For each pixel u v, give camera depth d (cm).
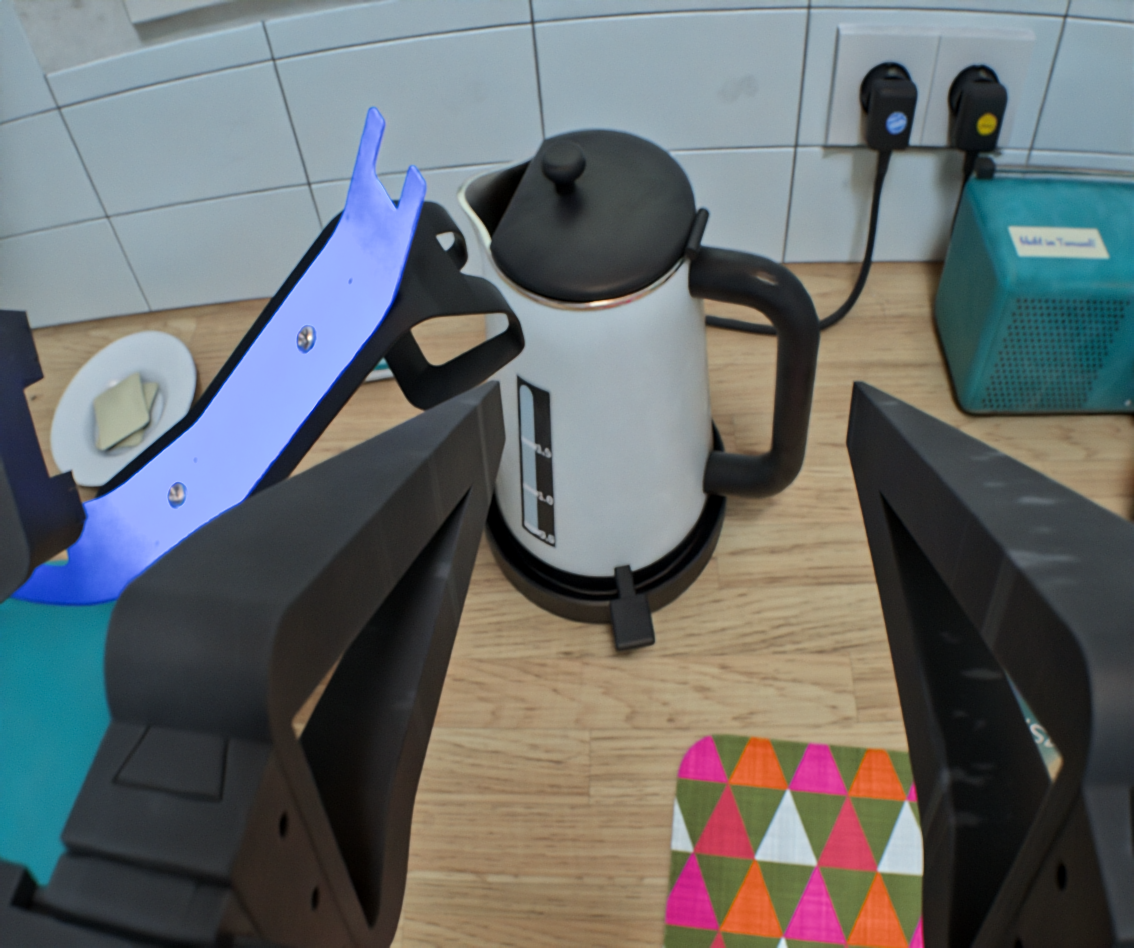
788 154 64.0
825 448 62.2
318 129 66.6
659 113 63.0
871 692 52.9
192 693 8.1
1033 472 9.4
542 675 57.5
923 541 10.3
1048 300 51.7
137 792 7.9
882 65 56.7
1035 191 54.6
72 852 7.8
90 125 67.0
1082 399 57.5
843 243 69.2
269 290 79.1
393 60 61.9
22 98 65.2
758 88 60.4
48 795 58.6
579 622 58.9
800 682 54.2
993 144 56.4
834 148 63.1
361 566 9.8
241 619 8.2
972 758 9.8
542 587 58.0
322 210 72.3
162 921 7.1
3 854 56.8
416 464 11.3
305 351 27.2
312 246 28.1
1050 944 6.7
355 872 11.2
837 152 63.2
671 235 43.5
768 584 57.9
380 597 10.3
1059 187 54.5
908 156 62.4
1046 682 7.0
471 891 51.5
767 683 54.6
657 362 46.2
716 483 55.2
